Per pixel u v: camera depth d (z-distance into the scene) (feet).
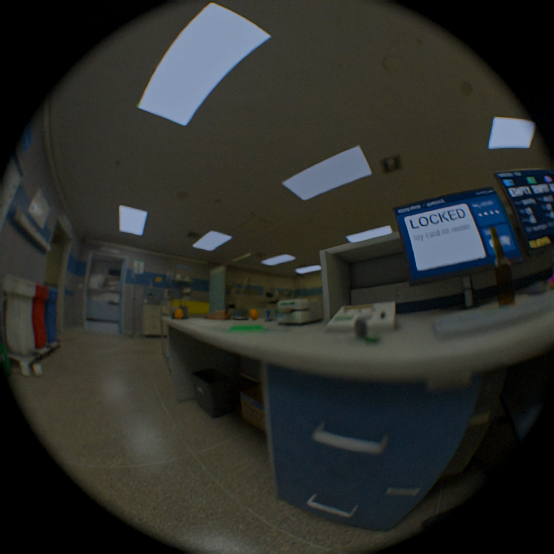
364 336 1.038
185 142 4.364
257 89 2.865
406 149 4.485
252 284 22.610
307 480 0.673
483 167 3.071
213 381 3.899
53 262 4.817
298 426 0.884
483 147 2.089
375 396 0.640
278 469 0.874
